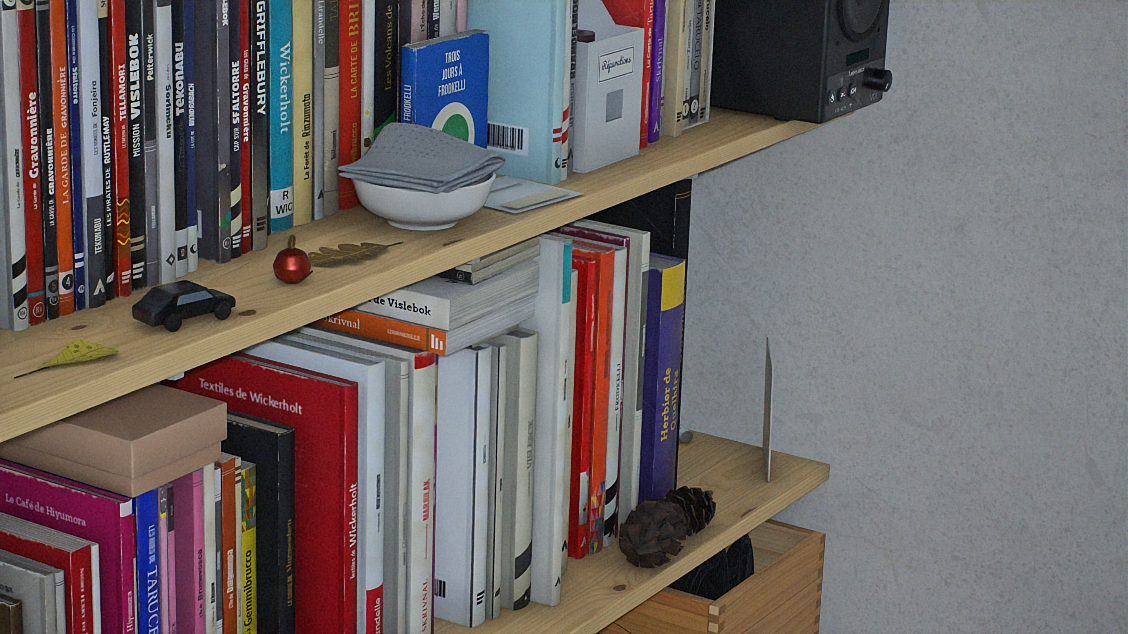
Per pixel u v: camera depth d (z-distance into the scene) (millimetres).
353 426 1889
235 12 1708
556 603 2141
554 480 2102
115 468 1744
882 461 2481
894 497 2484
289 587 1917
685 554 2262
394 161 1848
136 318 1594
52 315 1606
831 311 2471
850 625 2552
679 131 2195
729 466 2489
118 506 1737
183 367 1565
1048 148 2296
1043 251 2325
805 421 2521
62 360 1522
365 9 1876
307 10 1811
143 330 1592
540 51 1977
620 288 2198
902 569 2500
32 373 1501
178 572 1842
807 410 2516
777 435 2544
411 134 1877
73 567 1724
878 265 2428
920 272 2404
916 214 2390
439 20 1965
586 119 2029
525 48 1984
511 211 1911
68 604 1734
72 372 1505
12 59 1528
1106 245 2288
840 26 2230
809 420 2518
